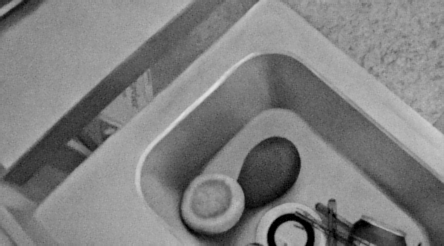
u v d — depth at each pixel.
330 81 0.445
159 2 0.478
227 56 0.450
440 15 1.430
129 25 0.471
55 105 0.448
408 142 0.431
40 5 0.477
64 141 0.478
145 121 0.432
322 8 1.429
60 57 0.462
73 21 0.472
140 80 1.070
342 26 1.415
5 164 0.433
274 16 0.462
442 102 1.357
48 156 0.474
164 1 0.479
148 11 0.475
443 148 0.429
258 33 0.457
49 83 0.454
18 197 0.458
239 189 0.488
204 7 0.505
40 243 0.367
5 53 0.462
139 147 0.426
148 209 0.413
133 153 0.424
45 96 0.451
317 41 0.454
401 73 1.378
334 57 0.450
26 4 0.477
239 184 0.500
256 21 0.460
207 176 0.492
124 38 0.467
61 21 0.472
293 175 0.494
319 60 0.451
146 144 0.427
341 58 0.450
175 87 0.440
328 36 1.406
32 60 0.461
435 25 1.421
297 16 0.461
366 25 1.417
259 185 0.485
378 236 0.447
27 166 0.455
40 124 0.443
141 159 0.424
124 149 0.425
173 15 0.475
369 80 0.444
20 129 0.442
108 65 0.460
